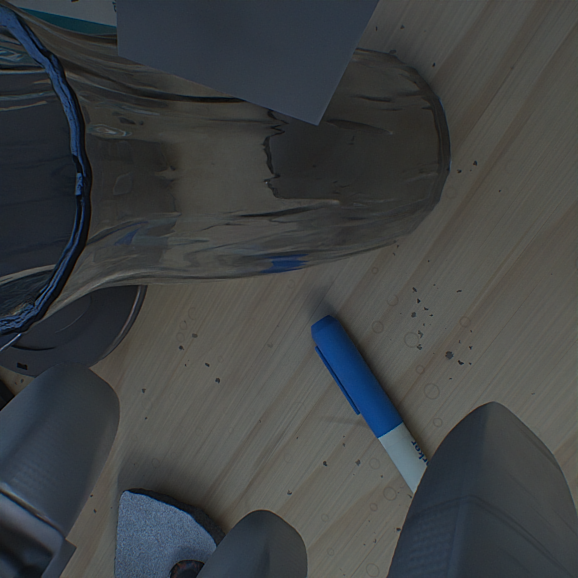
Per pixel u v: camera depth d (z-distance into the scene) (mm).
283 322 365
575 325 307
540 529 96
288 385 369
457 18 309
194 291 385
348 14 80
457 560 85
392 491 353
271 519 187
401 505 352
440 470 99
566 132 298
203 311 384
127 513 403
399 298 337
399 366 342
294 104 99
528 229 309
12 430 153
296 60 90
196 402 394
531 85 301
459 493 93
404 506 351
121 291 376
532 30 298
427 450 342
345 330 351
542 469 105
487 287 320
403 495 351
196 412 395
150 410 408
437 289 329
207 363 388
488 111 309
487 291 320
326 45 86
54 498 152
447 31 312
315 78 92
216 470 395
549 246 307
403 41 320
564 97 296
